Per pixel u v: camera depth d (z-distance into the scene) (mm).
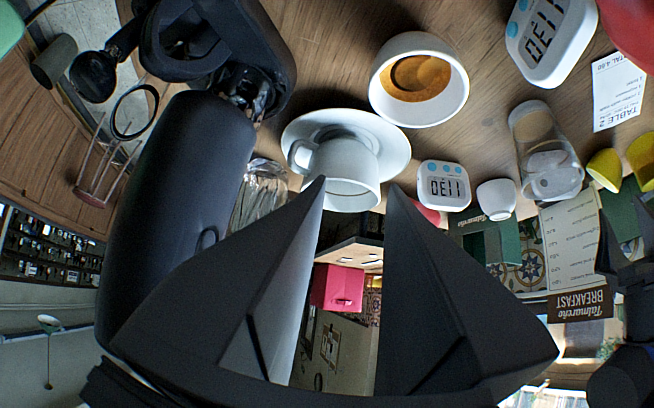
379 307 1836
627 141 126
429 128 210
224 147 108
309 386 2794
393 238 77
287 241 50
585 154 178
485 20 104
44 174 843
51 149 886
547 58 71
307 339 3686
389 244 81
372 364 1611
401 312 58
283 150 250
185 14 94
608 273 110
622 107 99
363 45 142
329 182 267
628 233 262
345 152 203
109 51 72
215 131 105
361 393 1519
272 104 176
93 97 71
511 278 764
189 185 91
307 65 164
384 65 108
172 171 88
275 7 120
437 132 213
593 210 193
